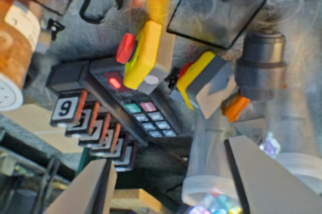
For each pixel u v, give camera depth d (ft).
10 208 12.706
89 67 1.768
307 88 1.779
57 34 1.663
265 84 1.365
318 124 2.079
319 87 1.759
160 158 2.933
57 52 1.790
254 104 1.977
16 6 1.207
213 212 2.662
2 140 11.465
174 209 4.085
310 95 1.829
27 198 13.413
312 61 1.594
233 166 0.341
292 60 1.604
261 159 0.331
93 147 2.044
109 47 1.694
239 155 0.346
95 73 1.749
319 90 1.781
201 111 1.596
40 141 11.164
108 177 0.379
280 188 0.286
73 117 1.695
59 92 1.863
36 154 12.309
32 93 2.212
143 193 2.280
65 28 1.616
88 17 1.530
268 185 0.292
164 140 2.593
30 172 11.571
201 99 1.526
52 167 13.423
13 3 1.204
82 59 1.813
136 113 2.074
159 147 2.674
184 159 2.811
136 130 2.199
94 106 1.866
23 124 9.290
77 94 1.775
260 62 1.355
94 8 1.477
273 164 0.320
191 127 2.342
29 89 2.171
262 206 0.270
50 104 2.314
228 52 1.609
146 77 1.454
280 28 1.439
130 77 1.477
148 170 3.247
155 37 1.441
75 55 1.791
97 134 1.915
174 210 4.082
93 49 1.725
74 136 1.826
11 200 12.768
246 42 1.378
